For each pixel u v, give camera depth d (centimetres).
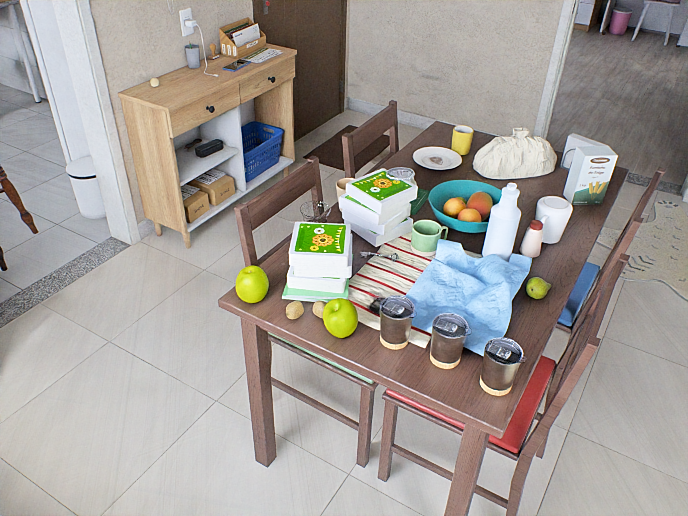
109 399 232.0
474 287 167.2
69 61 263.5
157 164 285.5
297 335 154.1
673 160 406.4
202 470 207.9
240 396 234.7
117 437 218.1
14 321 266.0
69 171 318.0
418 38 405.7
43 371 242.8
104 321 267.2
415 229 184.7
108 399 232.0
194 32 302.9
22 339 257.1
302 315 160.3
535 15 359.3
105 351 252.5
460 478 154.1
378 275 174.7
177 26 292.1
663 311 280.6
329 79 429.4
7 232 321.4
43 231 323.0
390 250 184.9
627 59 576.9
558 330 268.7
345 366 158.8
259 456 207.8
